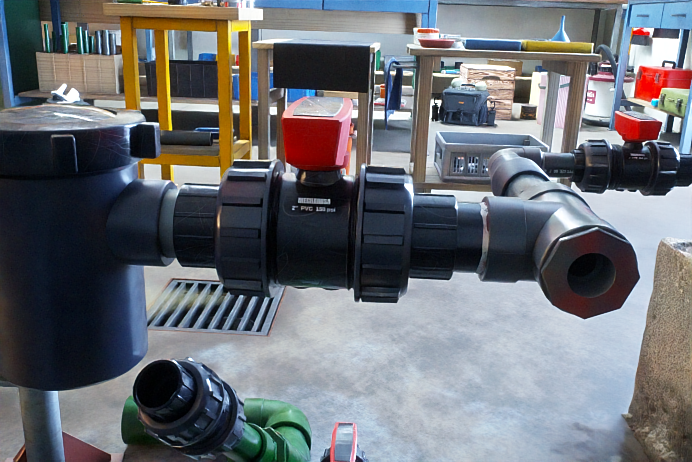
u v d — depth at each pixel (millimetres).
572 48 2110
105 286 571
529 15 5997
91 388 1210
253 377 1265
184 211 559
